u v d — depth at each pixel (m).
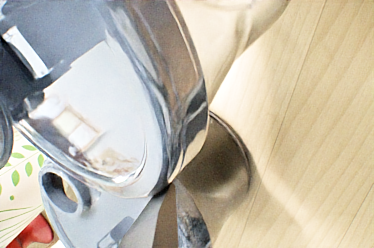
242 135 0.303
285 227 0.319
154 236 0.128
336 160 0.275
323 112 0.265
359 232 0.289
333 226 0.297
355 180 0.274
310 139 0.277
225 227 0.350
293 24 0.251
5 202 0.357
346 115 0.259
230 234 0.351
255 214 0.328
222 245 0.361
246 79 0.282
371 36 0.233
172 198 0.145
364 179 0.270
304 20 0.247
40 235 0.488
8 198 0.360
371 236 0.286
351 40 0.239
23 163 0.376
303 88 0.265
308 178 0.291
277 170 0.301
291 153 0.289
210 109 0.307
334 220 0.295
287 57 0.262
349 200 0.282
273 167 0.301
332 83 0.254
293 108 0.274
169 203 0.142
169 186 0.149
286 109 0.277
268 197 0.315
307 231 0.310
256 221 0.331
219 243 0.362
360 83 0.246
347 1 0.231
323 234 0.304
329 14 0.239
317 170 0.285
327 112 0.264
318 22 0.243
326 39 0.245
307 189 0.295
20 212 0.368
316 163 0.283
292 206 0.307
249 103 0.289
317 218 0.301
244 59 0.277
